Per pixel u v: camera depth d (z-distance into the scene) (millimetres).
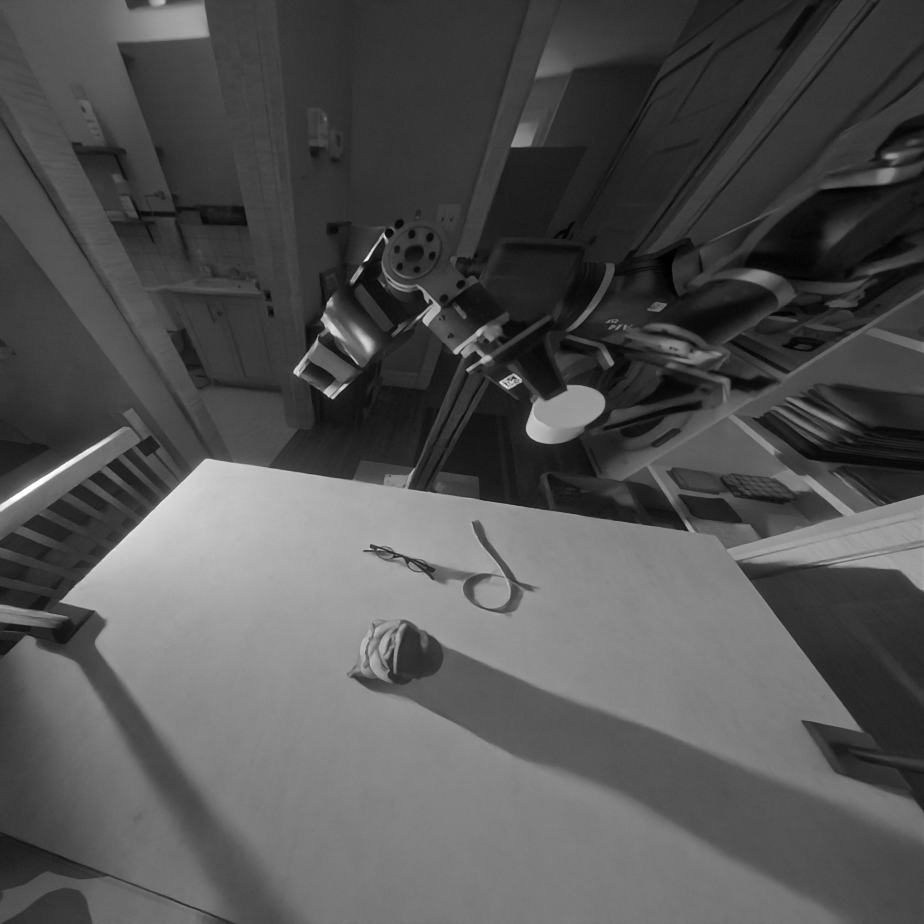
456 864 285
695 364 231
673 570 520
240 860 285
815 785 328
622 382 1672
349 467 1771
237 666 404
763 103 1108
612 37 3068
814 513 1082
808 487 1118
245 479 675
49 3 1272
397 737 353
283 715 366
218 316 1930
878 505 721
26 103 413
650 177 1634
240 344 2087
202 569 509
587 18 2765
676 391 229
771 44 1093
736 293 208
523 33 1090
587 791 322
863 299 1264
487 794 319
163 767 331
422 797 317
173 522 582
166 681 390
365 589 487
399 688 388
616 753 345
